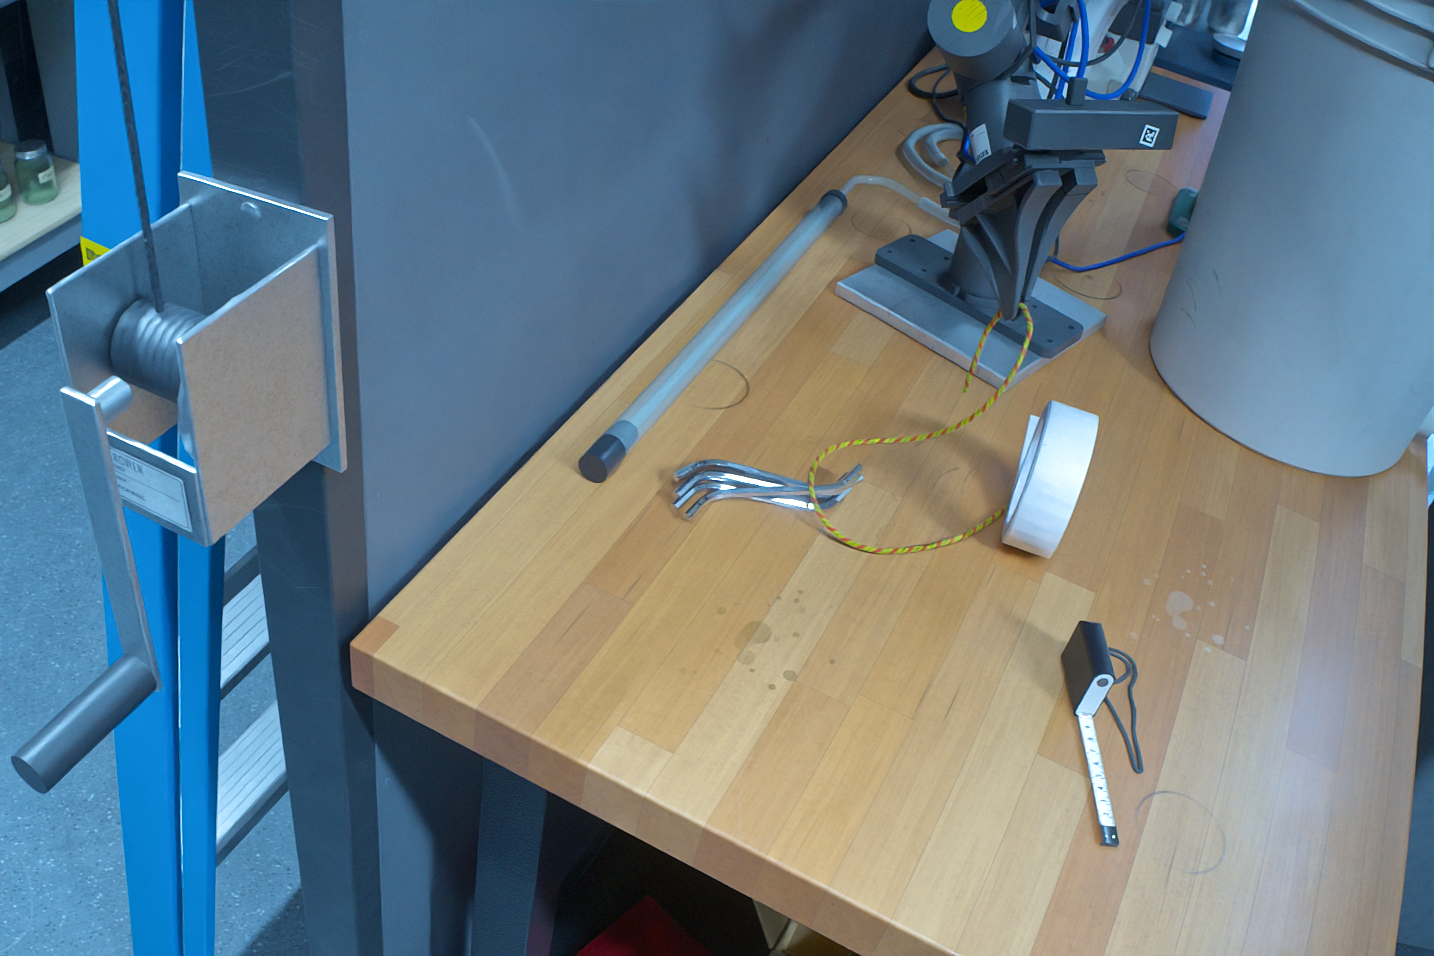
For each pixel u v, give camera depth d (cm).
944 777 74.0
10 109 285.2
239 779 151.3
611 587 85.9
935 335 103.8
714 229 113.1
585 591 85.7
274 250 63.2
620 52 82.0
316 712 91.5
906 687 79.0
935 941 66.5
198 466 60.8
